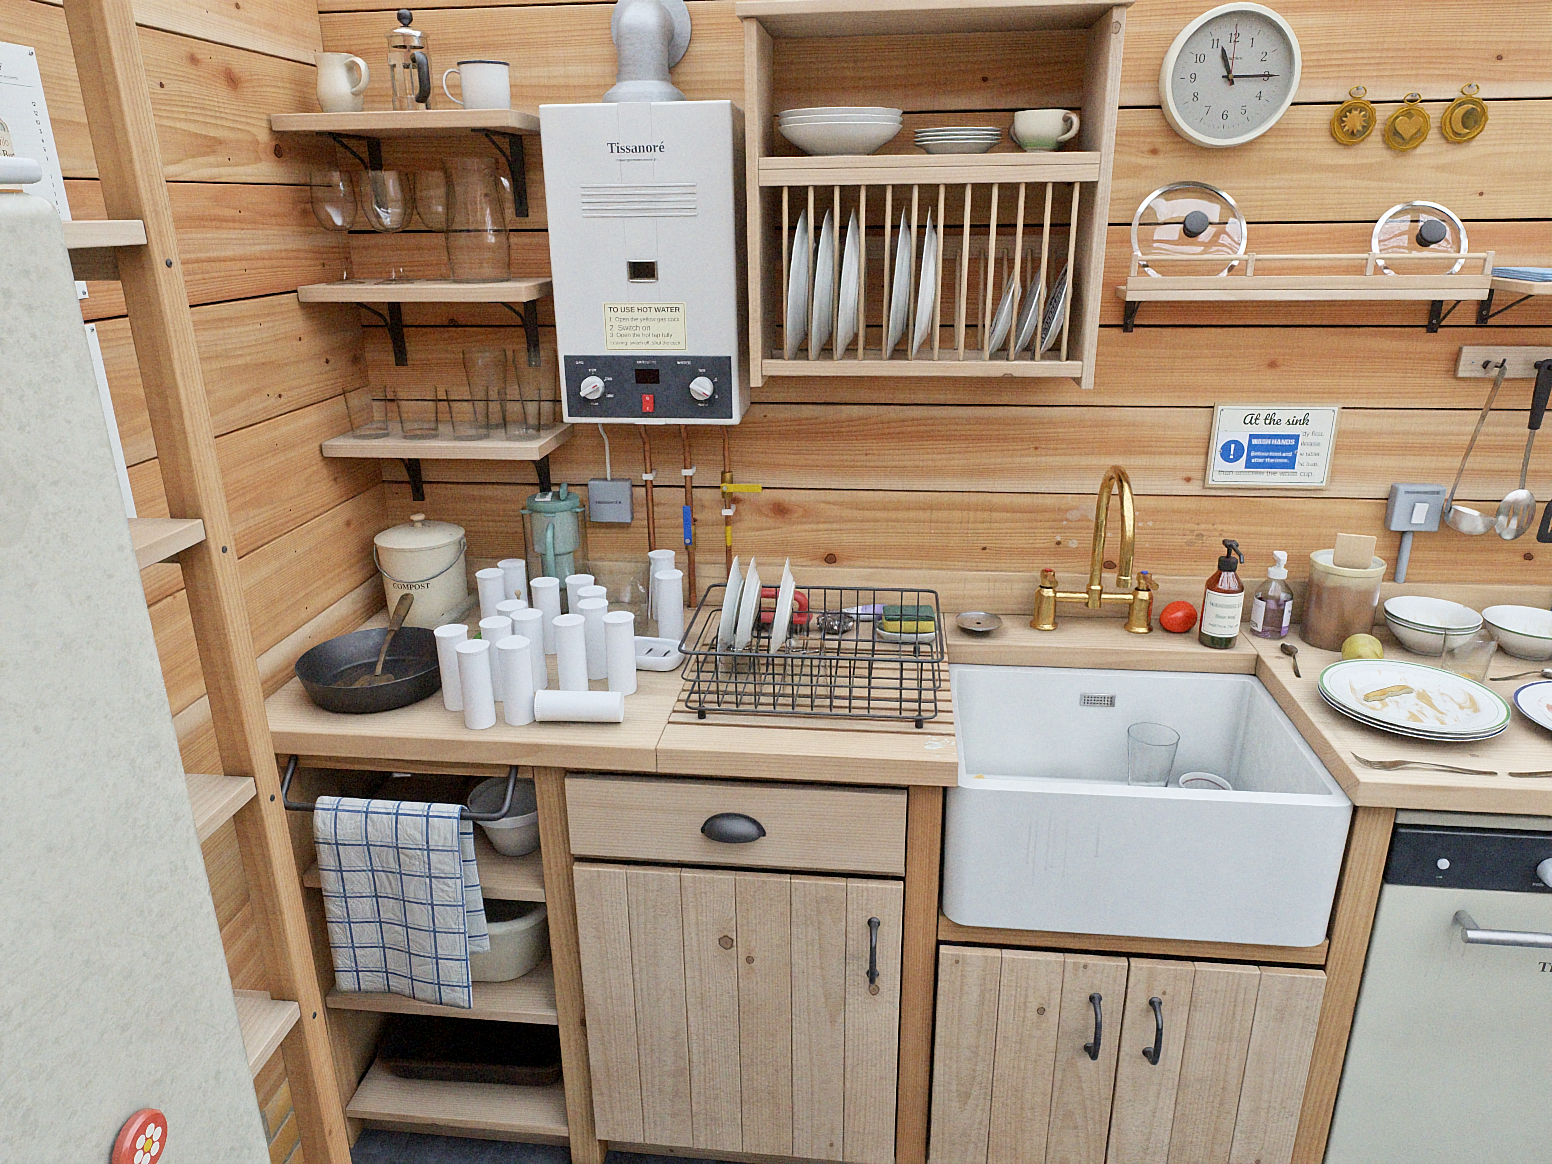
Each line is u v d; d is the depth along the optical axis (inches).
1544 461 75.75
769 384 80.32
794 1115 72.34
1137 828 61.76
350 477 81.28
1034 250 74.36
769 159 66.26
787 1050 70.54
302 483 74.69
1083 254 69.06
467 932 69.36
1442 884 61.96
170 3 60.00
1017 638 78.80
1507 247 71.45
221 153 64.97
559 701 65.81
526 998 74.54
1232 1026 65.87
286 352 72.31
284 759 68.40
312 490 76.00
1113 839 62.19
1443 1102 67.15
